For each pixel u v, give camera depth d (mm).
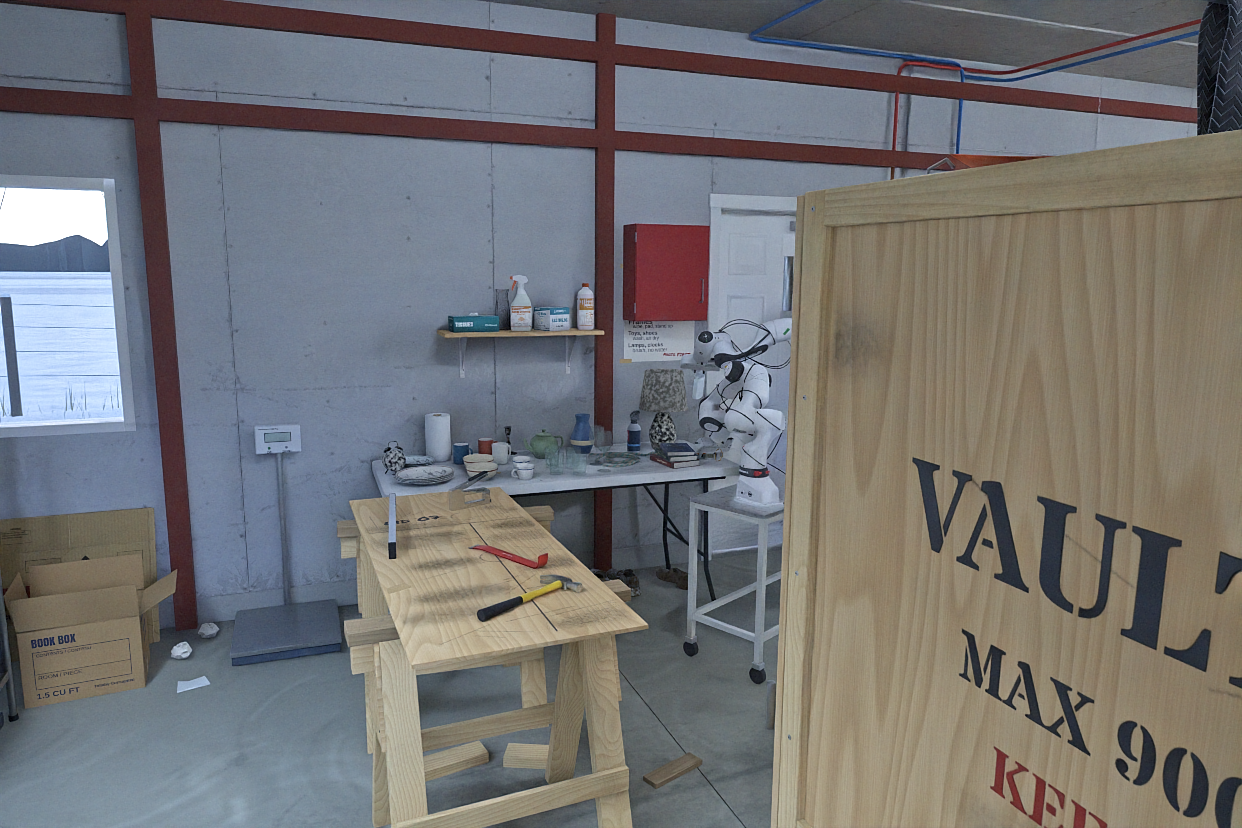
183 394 3850
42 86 3484
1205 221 687
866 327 1103
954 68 5027
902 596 1063
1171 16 4191
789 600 1285
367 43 3898
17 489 3674
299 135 3856
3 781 2791
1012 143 5317
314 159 3894
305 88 3835
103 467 3780
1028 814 890
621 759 2407
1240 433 669
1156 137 5746
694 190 4593
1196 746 716
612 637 2454
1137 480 754
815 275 1177
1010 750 909
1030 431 863
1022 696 889
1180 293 709
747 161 4679
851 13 4190
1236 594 679
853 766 1179
